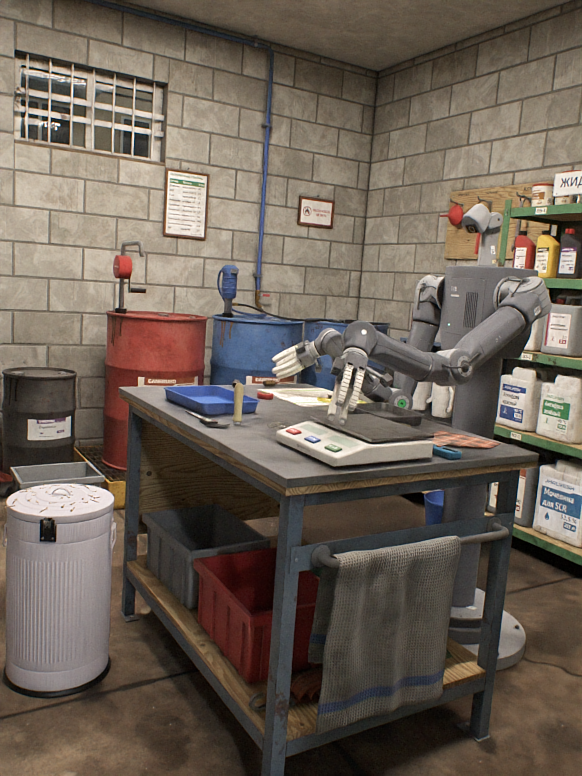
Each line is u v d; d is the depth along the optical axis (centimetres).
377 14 399.4
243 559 216.9
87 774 174.9
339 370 169.9
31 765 176.7
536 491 344.0
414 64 469.8
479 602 257.0
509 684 229.1
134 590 256.0
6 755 179.6
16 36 381.1
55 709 199.7
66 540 199.6
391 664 162.6
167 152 434.3
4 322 401.7
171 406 217.2
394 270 491.5
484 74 416.6
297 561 153.9
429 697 170.7
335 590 152.2
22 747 183.0
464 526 179.9
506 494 188.0
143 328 374.5
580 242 316.3
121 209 425.5
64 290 416.1
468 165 428.5
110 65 408.5
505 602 290.8
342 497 158.3
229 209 462.1
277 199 479.2
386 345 178.8
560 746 199.0
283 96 468.8
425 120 461.4
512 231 397.3
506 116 402.1
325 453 158.3
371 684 162.6
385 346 178.7
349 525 371.7
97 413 438.7
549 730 206.0
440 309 258.3
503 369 371.1
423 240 465.0
